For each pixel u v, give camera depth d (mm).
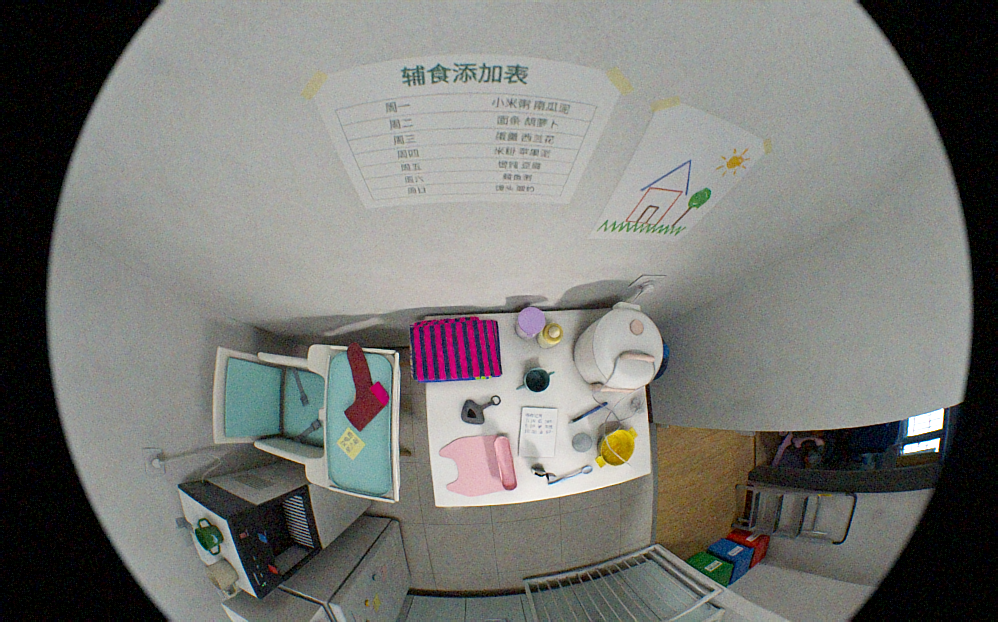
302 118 171
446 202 350
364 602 474
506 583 1053
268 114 147
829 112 98
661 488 1317
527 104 211
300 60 112
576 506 1264
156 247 210
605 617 647
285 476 685
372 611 479
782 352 589
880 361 191
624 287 740
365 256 461
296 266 450
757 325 712
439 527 1158
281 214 296
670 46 130
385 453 641
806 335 489
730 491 1302
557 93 198
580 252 523
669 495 1300
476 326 758
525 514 1231
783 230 403
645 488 1315
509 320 821
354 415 651
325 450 608
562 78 181
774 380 612
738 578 723
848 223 291
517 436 716
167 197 145
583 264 578
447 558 1088
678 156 265
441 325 749
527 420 728
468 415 712
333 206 314
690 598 566
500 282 646
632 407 761
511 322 819
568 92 196
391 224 381
